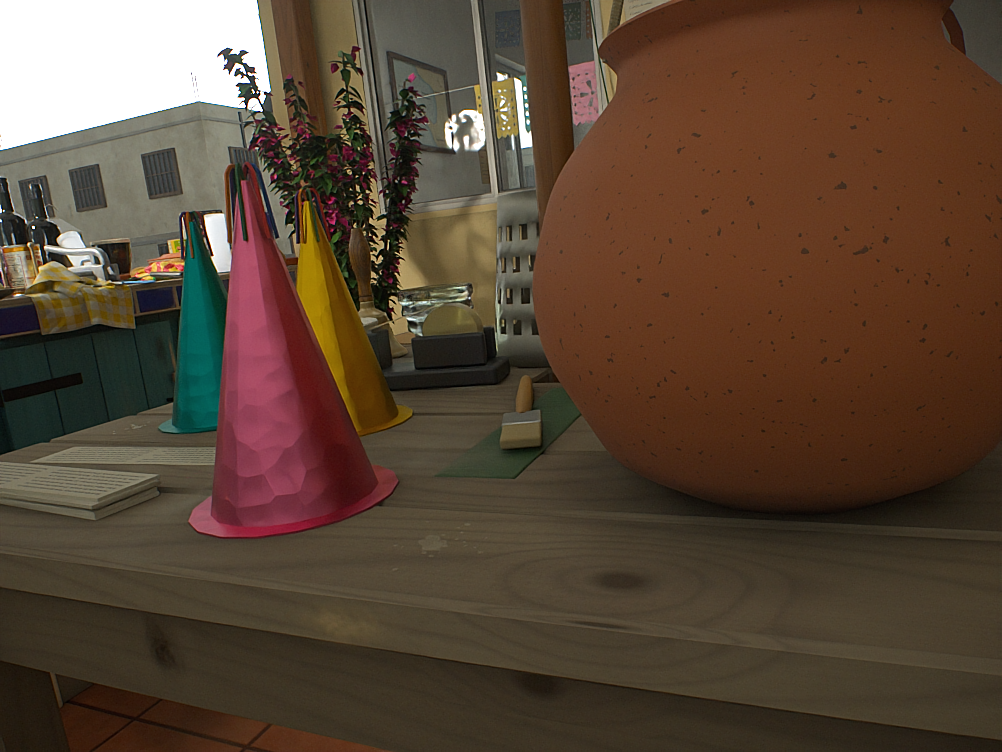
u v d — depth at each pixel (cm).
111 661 43.9
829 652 21.1
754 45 25.5
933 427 24.4
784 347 23.1
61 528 38.6
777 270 22.7
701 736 29.2
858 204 22.2
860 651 20.8
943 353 22.7
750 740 28.4
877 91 23.3
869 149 22.4
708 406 25.2
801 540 27.9
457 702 33.8
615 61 31.2
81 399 154.1
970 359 22.9
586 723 31.2
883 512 29.6
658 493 34.5
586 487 36.3
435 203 290.1
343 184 271.2
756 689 22.1
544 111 59.4
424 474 41.3
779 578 25.2
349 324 53.4
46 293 146.7
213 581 30.7
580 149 30.3
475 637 25.9
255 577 30.0
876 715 20.8
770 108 23.8
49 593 35.7
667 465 28.7
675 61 27.4
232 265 36.5
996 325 22.7
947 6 27.8
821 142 22.7
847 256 22.1
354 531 33.8
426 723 34.9
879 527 28.4
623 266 25.6
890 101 23.0
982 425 25.2
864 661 20.6
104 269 166.8
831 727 27.0
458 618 26.0
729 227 23.4
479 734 33.7
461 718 33.9
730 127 24.0
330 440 36.9
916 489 26.9
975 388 23.6
